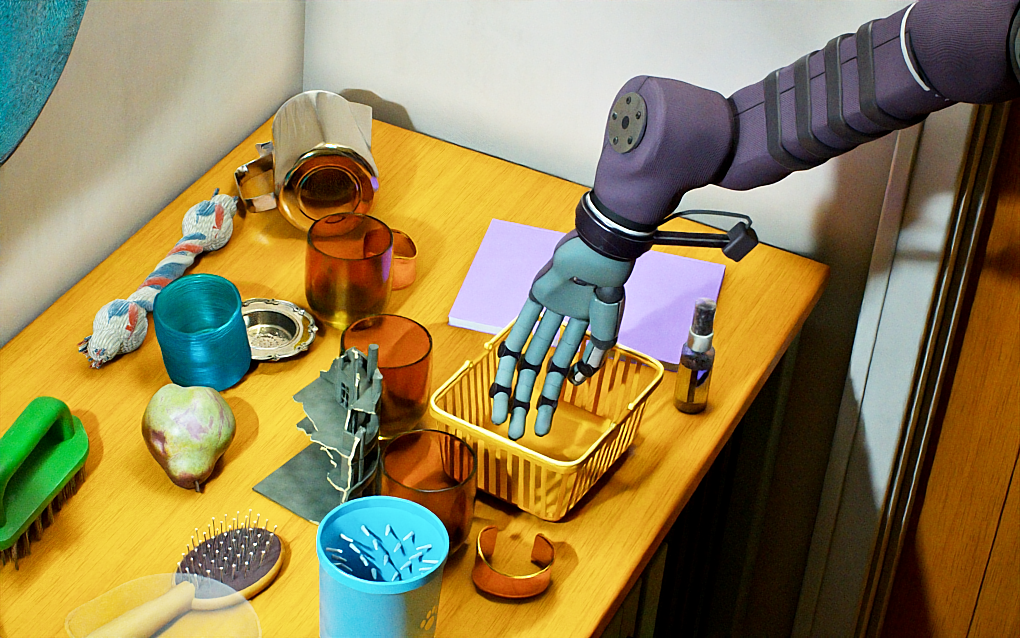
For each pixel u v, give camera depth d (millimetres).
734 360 1989
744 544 2283
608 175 1647
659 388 1946
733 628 2353
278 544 1718
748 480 2237
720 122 1629
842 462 2243
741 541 2283
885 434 2207
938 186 2037
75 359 1913
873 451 2224
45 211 1928
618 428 1776
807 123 1570
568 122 2205
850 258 2141
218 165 2184
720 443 1906
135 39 1977
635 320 2009
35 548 1715
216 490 1788
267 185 2161
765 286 2088
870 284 2119
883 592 2380
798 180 2122
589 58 2155
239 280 2028
